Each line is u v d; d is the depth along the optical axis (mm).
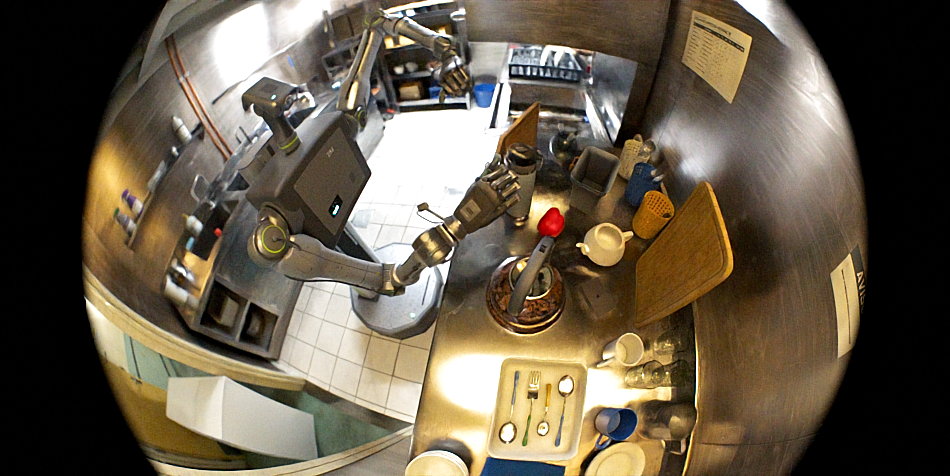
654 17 428
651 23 454
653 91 687
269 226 450
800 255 139
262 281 1242
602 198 810
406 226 1927
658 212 682
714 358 345
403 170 2299
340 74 1761
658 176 682
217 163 1135
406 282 713
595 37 587
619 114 883
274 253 453
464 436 468
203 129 842
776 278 202
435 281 1372
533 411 487
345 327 1510
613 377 504
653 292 507
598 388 496
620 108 864
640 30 497
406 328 1245
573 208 795
